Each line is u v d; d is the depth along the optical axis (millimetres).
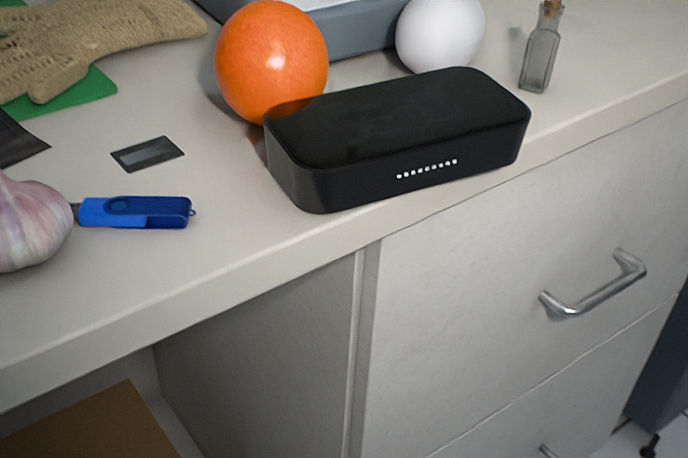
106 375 1097
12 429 1045
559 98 503
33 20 581
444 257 503
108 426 901
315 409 636
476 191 457
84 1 561
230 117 487
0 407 325
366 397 554
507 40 583
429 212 440
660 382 1098
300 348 612
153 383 1171
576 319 720
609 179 587
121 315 338
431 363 584
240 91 435
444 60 493
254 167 436
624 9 634
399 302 501
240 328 725
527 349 689
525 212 535
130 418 910
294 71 426
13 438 888
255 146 456
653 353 1088
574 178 550
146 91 519
